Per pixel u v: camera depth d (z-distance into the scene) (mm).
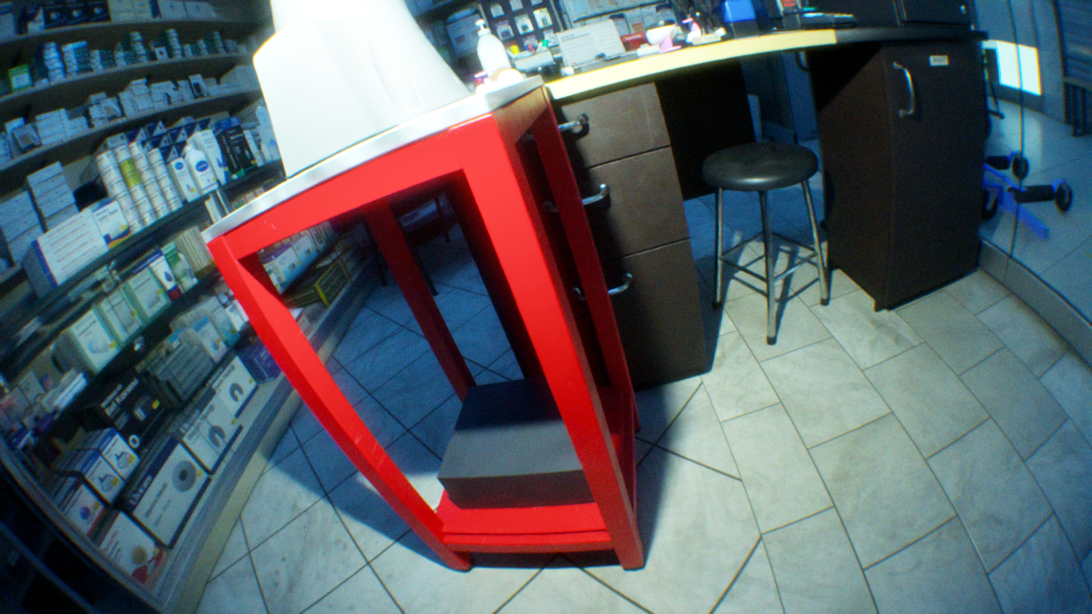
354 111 372
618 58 662
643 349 940
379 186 355
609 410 830
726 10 630
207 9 2030
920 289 815
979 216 686
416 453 1122
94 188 1263
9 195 900
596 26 1166
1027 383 450
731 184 871
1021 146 1139
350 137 387
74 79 1052
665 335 919
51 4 780
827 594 446
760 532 610
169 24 1704
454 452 729
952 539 369
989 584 248
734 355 1022
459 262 2280
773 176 803
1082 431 246
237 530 1007
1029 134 1185
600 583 651
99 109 1249
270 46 343
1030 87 1492
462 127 316
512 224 352
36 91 838
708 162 981
